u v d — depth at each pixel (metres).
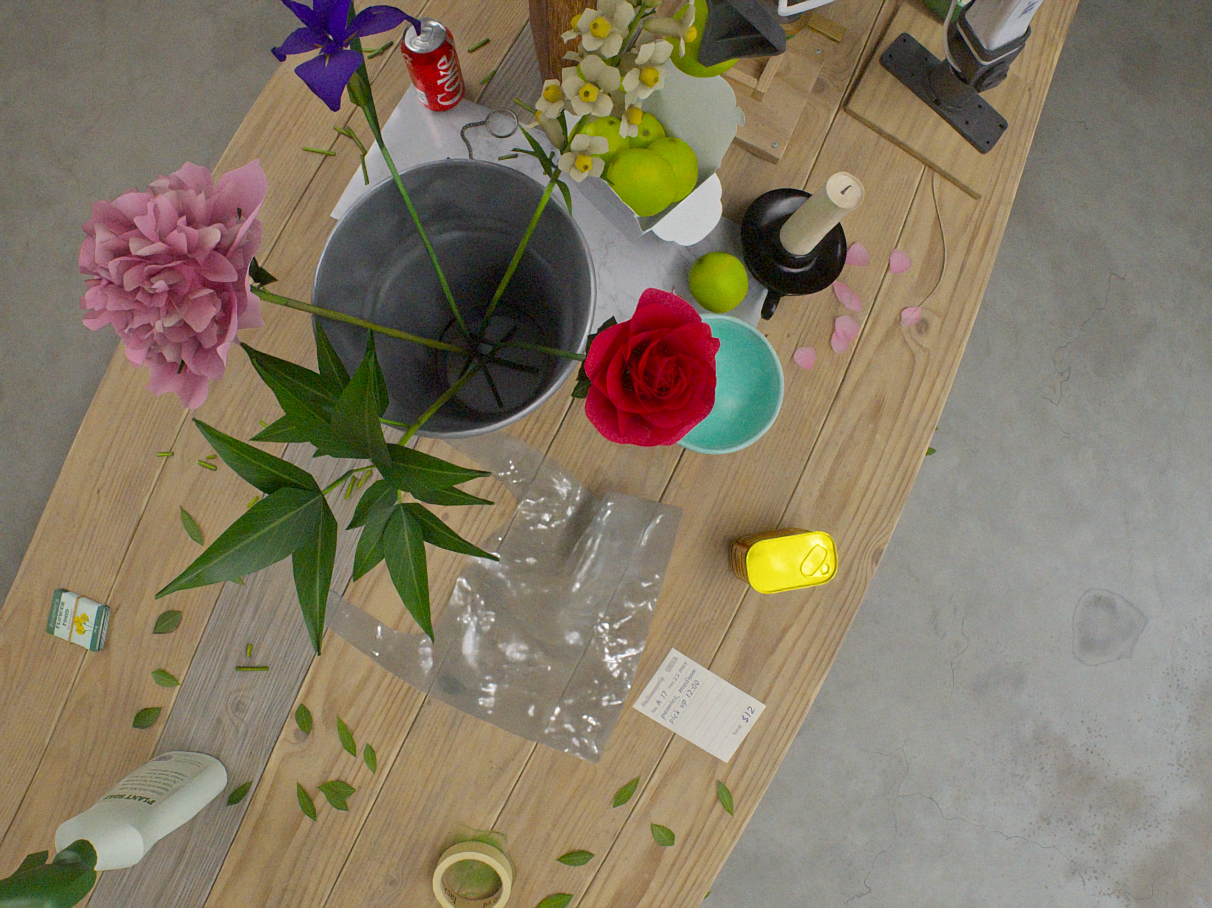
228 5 1.718
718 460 0.752
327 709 0.721
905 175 0.784
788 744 0.731
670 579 0.742
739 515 0.748
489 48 0.782
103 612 0.706
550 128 0.372
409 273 0.548
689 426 0.336
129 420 0.738
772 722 0.732
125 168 1.675
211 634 0.723
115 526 0.729
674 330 0.305
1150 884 1.600
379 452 0.289
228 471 0.738
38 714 0.709
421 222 0.495
